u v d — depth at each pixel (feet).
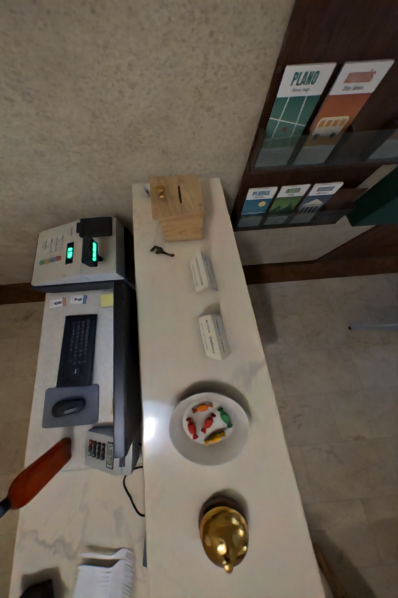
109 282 2.240
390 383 4.328
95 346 2.304
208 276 1.291
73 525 1.768
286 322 4.815
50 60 1.053
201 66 1.129
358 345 4.612
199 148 1.645
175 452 1.107
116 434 0.999
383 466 3.828
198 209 1.231
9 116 1.297
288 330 4.747
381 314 4.860
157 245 1.577
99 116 1.342
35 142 1.481
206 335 1.242
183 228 1.388
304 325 4.786
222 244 1.574
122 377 1.094
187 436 1.113
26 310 4.986
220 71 1.158
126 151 1.617
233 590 0.922
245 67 1.149
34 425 2.037
